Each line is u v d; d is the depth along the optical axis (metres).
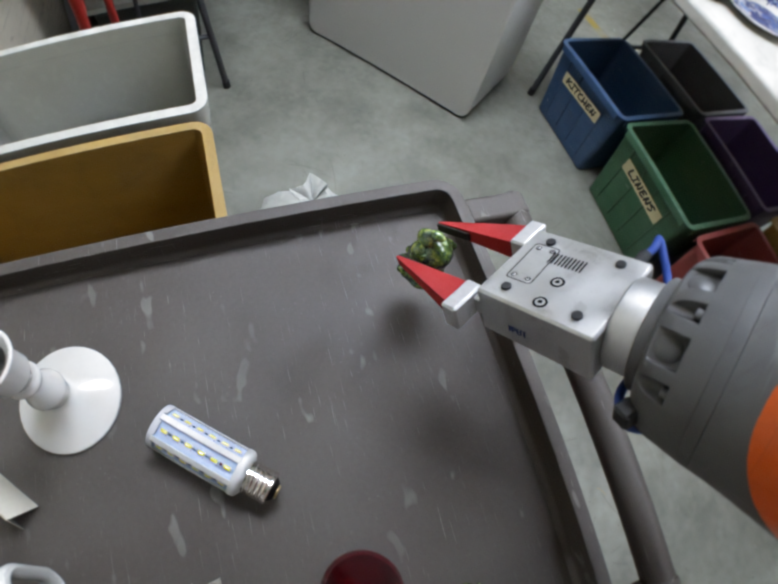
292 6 1.935
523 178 1.579
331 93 1.704
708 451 0.149
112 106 0.896
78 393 0.334
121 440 0.340
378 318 0.391
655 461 1.183
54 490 0.320
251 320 0.385
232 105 1.658
